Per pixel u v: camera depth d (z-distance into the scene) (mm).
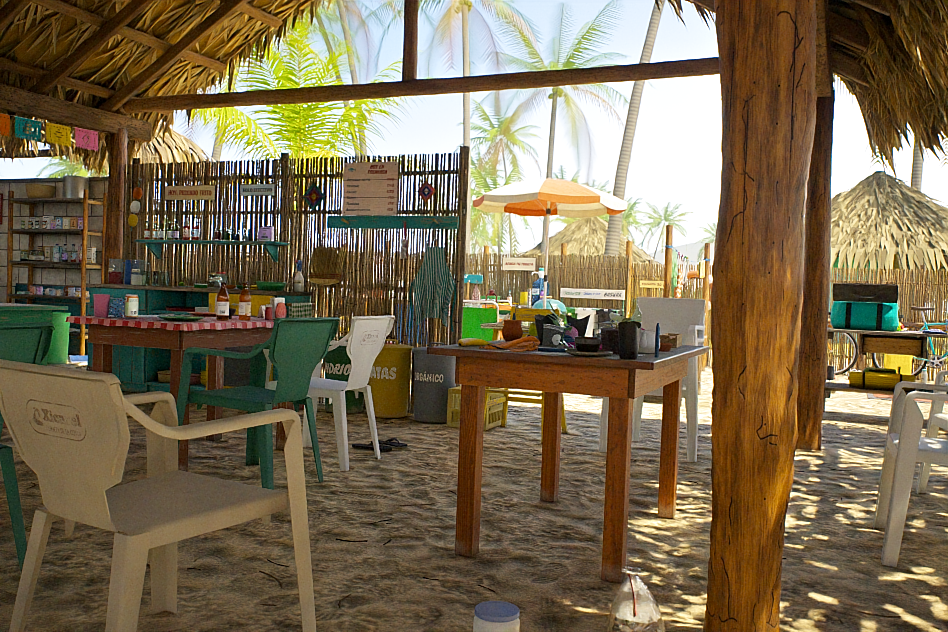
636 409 5667
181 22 7265
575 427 6194
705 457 5221
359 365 4549
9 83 6988
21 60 6884
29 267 10470
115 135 7763
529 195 8574
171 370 4130
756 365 2144
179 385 3968
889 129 5352
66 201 10047
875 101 5401
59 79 7001
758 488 2151
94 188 10130
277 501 2129
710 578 2274
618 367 2731
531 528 3472
